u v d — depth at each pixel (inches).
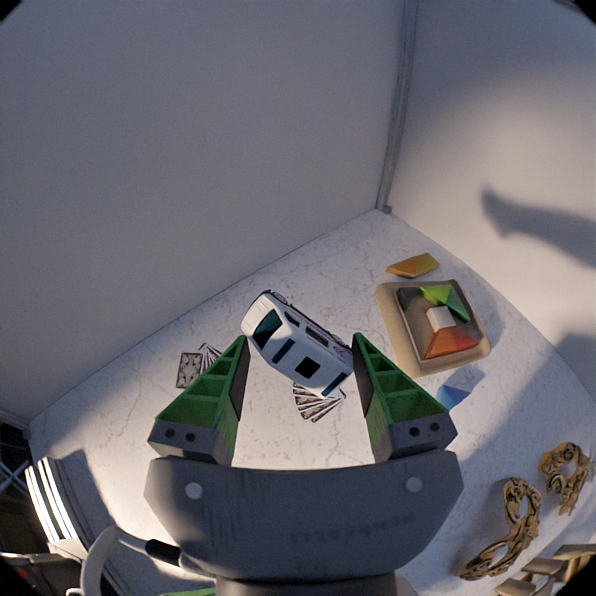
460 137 12.49
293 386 12.21
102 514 5.84
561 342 11.17
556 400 9.17
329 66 9.42
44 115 3.17
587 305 8.20
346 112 12.64
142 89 5.50
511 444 8.41
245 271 16.70
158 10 3.08
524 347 12.57
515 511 4.25
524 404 9.86
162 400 11.37
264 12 5.35
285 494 2.09
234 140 9.92
